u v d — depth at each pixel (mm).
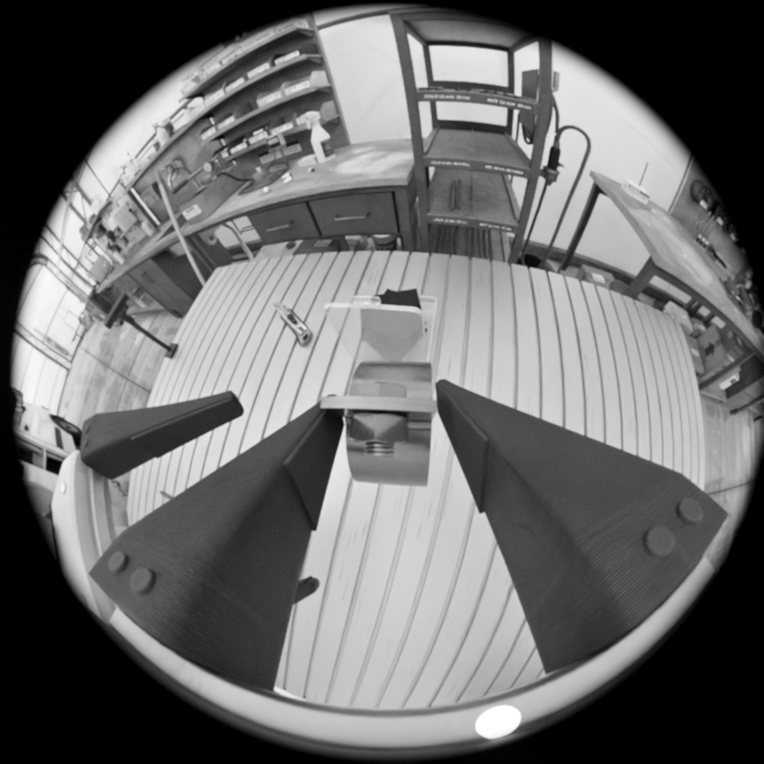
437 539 374
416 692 220
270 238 907
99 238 1153
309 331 568
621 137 405
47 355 2164
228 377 576
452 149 527
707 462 653
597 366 440
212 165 649
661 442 335
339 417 95
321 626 320
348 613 334
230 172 771
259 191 748
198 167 868
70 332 3205
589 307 499
